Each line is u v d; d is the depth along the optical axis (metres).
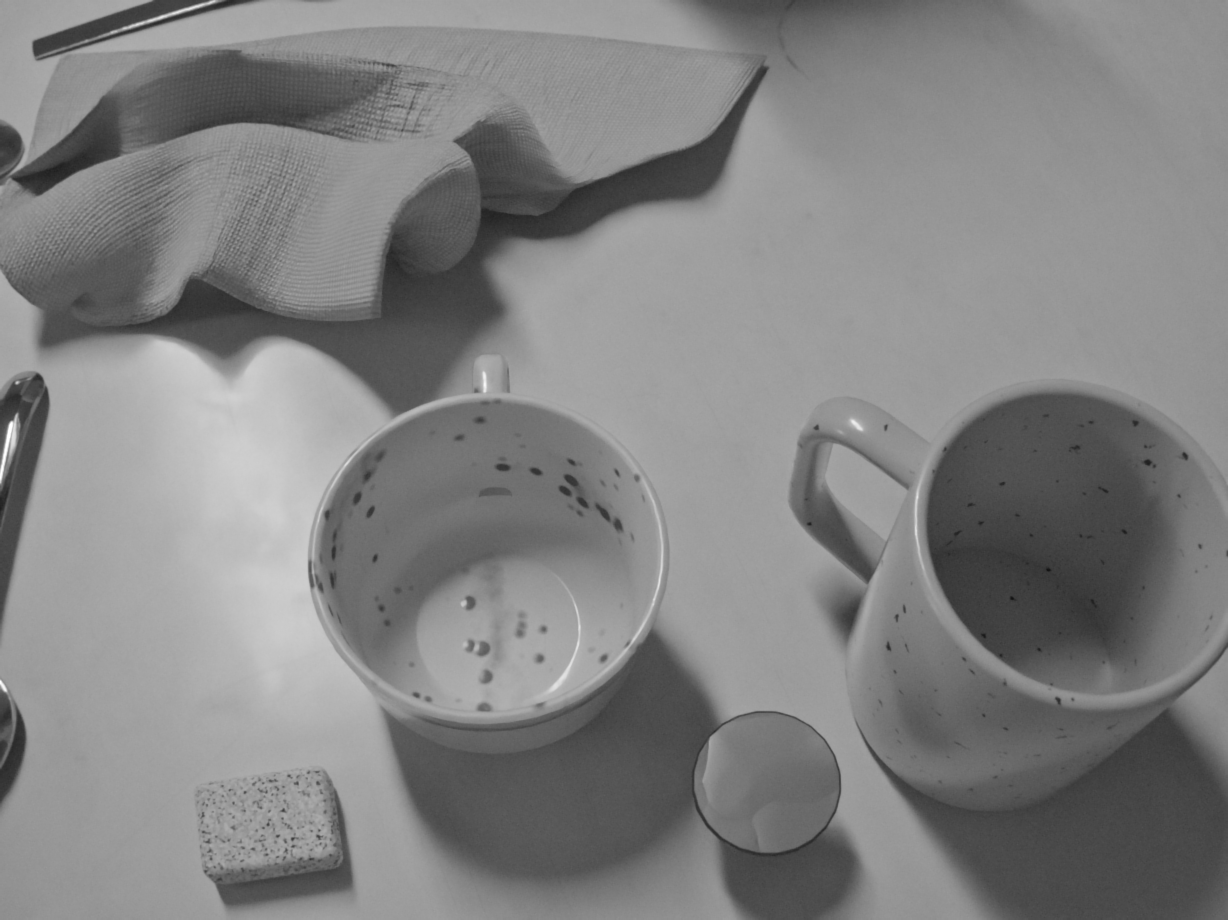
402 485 0.380
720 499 0.420
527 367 0.439
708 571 0.409
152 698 0.391
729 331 0.445
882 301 0.451
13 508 0.417
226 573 0.408
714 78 0.486
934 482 0.335
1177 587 0.343
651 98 0.483
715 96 0.480
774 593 0.407
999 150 0.479
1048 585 0.399
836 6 0.509
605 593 0.392
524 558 0.401
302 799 0.365
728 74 0.487
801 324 0.446
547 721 0.335
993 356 0.442
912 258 0.458
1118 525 0.362
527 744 0.357
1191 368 0.441
